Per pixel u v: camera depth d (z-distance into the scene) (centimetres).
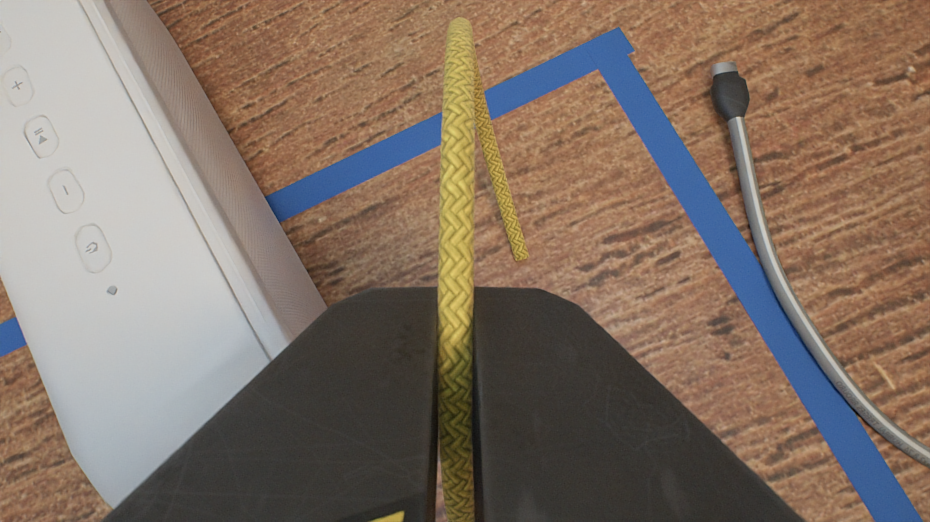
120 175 15.7
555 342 8.4
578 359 8.0
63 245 15.4
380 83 25.0
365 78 25.2
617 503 6.0
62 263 15.3
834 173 22.2
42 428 22.7
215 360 14.2
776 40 23.8
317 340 8.4
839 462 19.7
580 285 22.0
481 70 24.7
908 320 20.6
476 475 8.1
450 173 9.2
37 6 17.5
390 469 6.3
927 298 20.7
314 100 25.1
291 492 6.0
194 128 18.1
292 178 24.3
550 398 7.3
